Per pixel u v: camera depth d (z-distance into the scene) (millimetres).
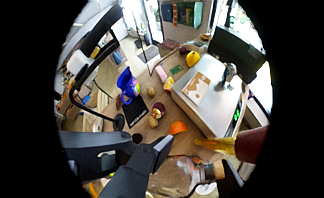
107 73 2389
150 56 2150
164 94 354
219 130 155
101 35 96
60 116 1698
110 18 85
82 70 87
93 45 95
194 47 376
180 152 232
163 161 56
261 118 430
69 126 1666
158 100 346
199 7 537
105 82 2129
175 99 292
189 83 233
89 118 559
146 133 286
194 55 315
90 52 98
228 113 167
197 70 260
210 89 215
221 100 190
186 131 262
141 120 316
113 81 2011
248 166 390
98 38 95
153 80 409
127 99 385
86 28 2114
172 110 311
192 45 379
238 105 194
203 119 180
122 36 4258
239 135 51
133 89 306
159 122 298
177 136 261
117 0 2116
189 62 353
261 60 136
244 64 239
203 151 214
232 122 177
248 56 198
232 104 174
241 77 291
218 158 186
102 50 142
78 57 73
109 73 2335
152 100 352
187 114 270
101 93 783
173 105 321
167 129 280
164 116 306
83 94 1794
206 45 499
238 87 192
